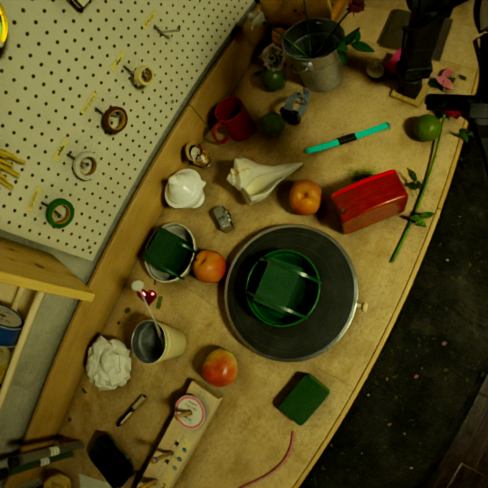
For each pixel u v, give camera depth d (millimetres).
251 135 877
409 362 1338
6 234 566
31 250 596
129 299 879
